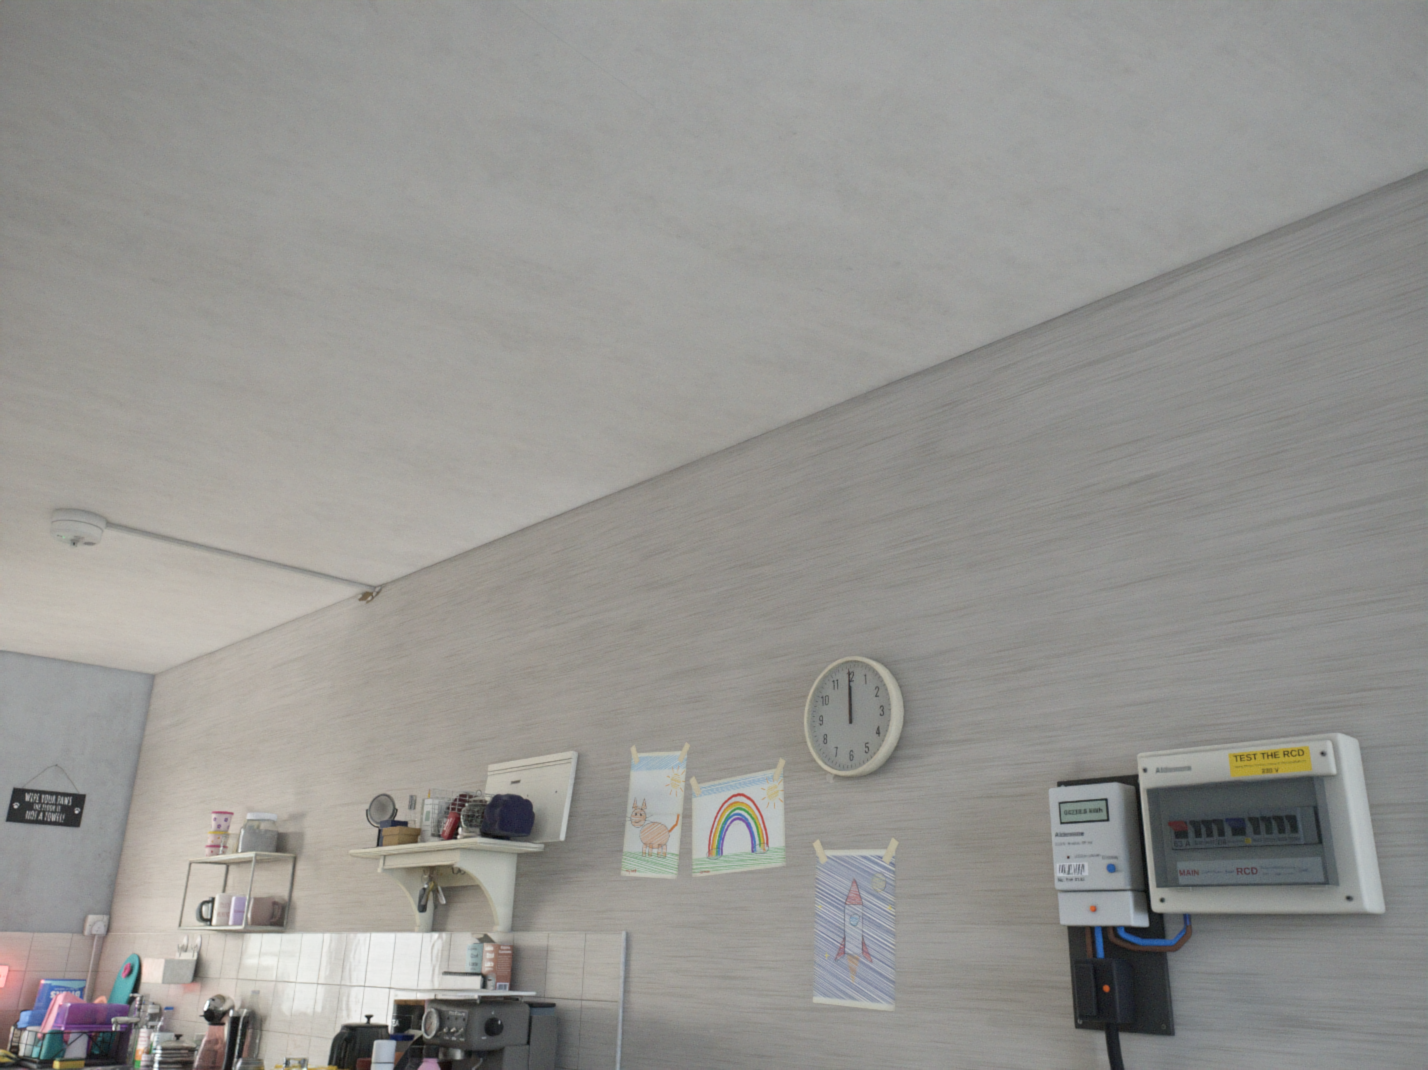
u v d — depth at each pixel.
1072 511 2.285
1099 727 2.136
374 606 4.318
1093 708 2.153
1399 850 1.749
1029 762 2.220
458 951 3.394
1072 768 2.154
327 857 4.109
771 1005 2.527
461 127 1.920
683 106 1.858
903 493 2.607
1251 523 2.026
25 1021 4.730
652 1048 2.752
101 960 5.377
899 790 2.420
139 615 4.799
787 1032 2.479
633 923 2.902
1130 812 2.013
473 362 2.677
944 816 2.327
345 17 1.704
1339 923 1.783
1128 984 1.956
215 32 1.741
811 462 2.842
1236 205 2.063
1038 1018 2.087
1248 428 2.071
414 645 4.033
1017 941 2.151
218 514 3.661
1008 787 2.240
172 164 2.035
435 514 3.610
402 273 2.336
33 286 2.425
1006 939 2.168
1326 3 1.637
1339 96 1.807
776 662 2.764
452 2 1.671
